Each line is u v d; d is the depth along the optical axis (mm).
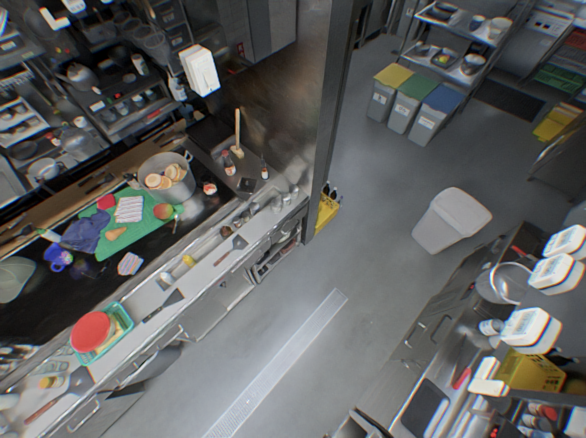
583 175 2439
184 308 1410
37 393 1228
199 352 2073
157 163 1761
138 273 1524
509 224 2583
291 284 2328
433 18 2666
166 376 1996
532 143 3110
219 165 1901
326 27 870
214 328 2159
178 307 1410
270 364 2055
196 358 2052
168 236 1628
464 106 3297
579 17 2864
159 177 1561
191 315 1571
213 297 1650
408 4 3947
